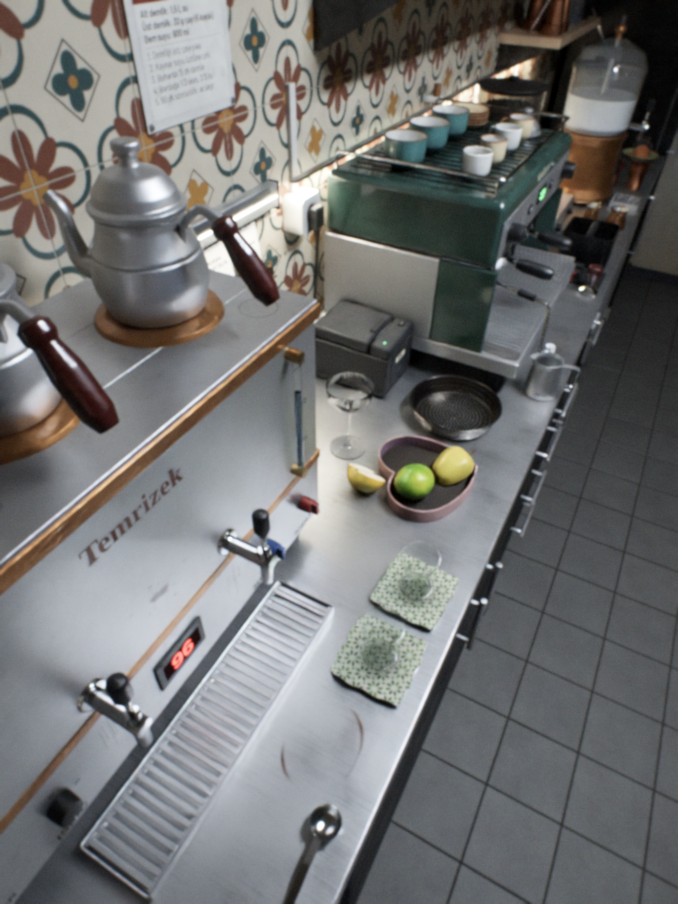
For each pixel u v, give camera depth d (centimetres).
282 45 108.5
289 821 75.0
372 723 84.3
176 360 68.0
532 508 197.3
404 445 128.1
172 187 65.0
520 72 248.9
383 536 109.6
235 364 67.7
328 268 143.5
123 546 60.0
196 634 79.9
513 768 164.8
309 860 70.3
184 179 98.0
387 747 81.9
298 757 80.7
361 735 83.0
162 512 64.0
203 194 103.2
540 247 176.4
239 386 68.8
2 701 52.0
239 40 98.5
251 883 70.1
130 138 62.2
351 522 112.0
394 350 134.0
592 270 176.3
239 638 91.2
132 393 63.2
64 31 72.0
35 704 56.1
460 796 159.3
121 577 61.4
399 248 132.4
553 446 170.3
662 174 353.4
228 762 77.9
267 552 75.5
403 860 148.2
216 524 75.6
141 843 71.0
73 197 80.7
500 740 170.5
